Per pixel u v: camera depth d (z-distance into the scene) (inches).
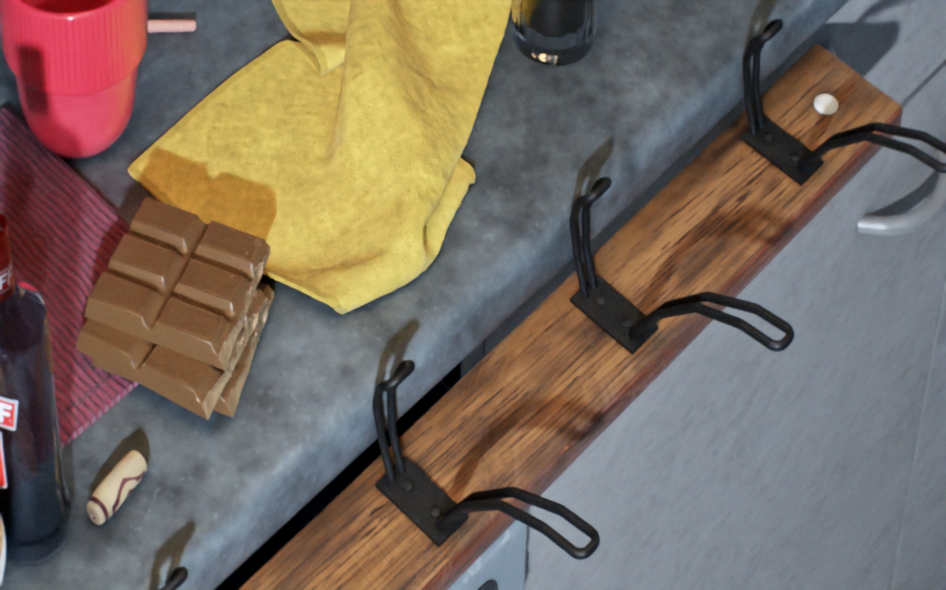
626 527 59.26
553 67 51.39
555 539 42.31
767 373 62.17
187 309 44.96
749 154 52.17
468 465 46.60
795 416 64.91
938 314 70.62
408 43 50.70
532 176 49.30
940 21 61.62
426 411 48.31
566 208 48.83
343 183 48.46
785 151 52.12
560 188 49.10
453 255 47.86
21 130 49.70
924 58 61.79
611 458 56.96
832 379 65.91
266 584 44.72
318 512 46.65
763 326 60.73
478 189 49.04
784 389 63.52
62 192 48.58
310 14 52.21
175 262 45.84
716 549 64.42
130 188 48.88
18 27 46.90
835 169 51.94
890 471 72.79
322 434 45.04
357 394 45.60
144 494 43.93
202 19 52.17
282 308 46.89
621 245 50.38
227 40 51.76
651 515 60.14
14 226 47.95
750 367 61.15
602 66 51.44
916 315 69.01
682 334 48.97
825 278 62.60
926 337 70.43
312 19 52.09
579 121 50.35
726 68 51.65
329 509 45.86
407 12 51.79
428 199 47.51
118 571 42.82
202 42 51.71
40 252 47.52
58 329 46.24
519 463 46.65
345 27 51.93
